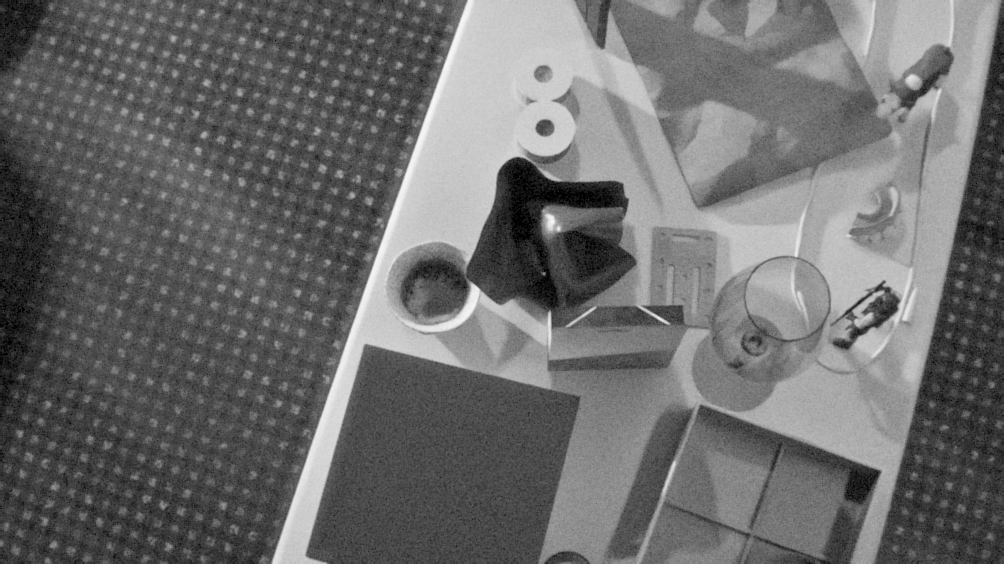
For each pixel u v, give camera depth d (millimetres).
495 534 1007
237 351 1896
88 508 1840
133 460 1858
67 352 1896
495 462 1020
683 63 1196
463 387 1035
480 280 1087
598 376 1137
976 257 1927
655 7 1214
